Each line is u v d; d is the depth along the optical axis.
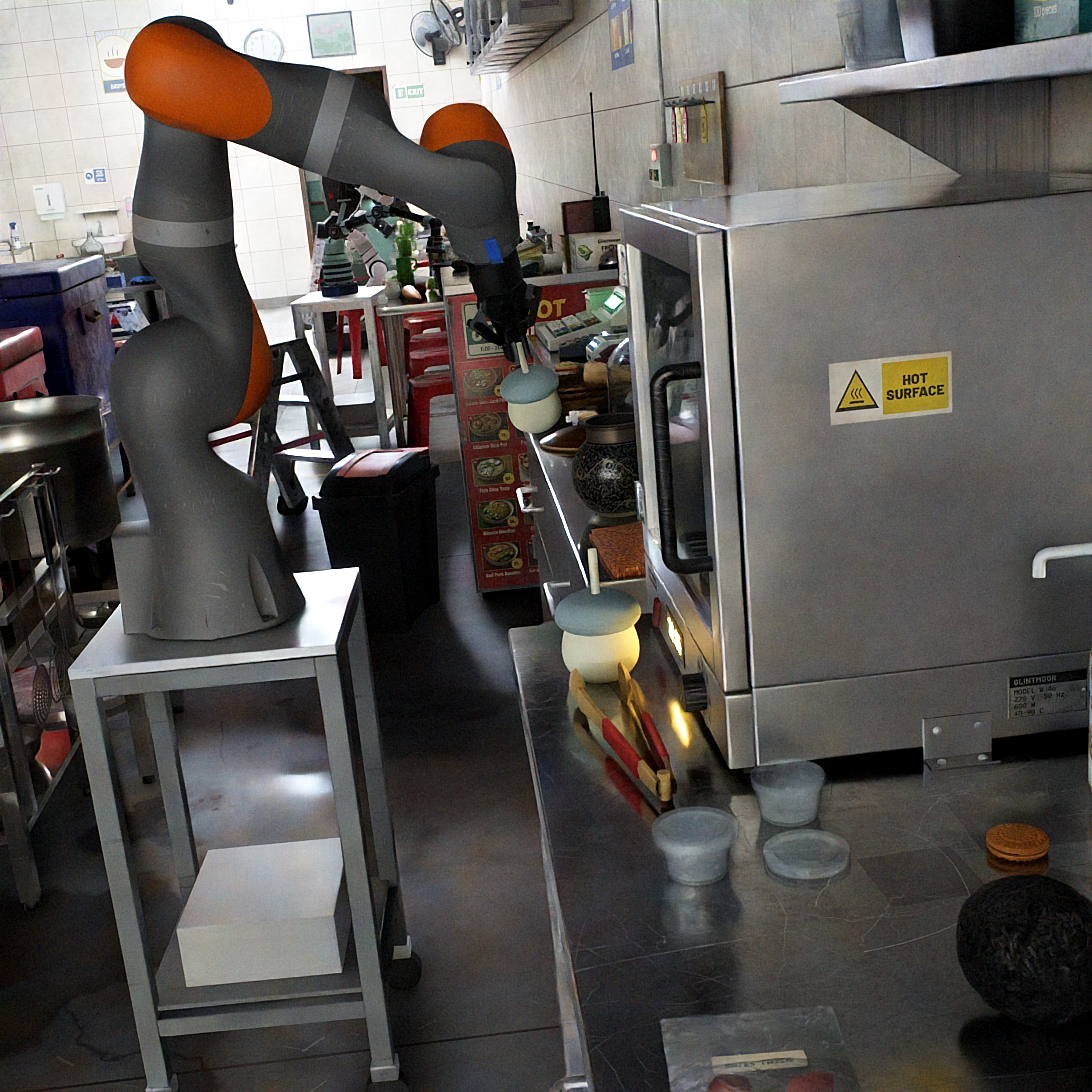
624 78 4.455
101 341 6.259
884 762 1.271
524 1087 2.259
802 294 1.151
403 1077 2.217
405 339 8.582
